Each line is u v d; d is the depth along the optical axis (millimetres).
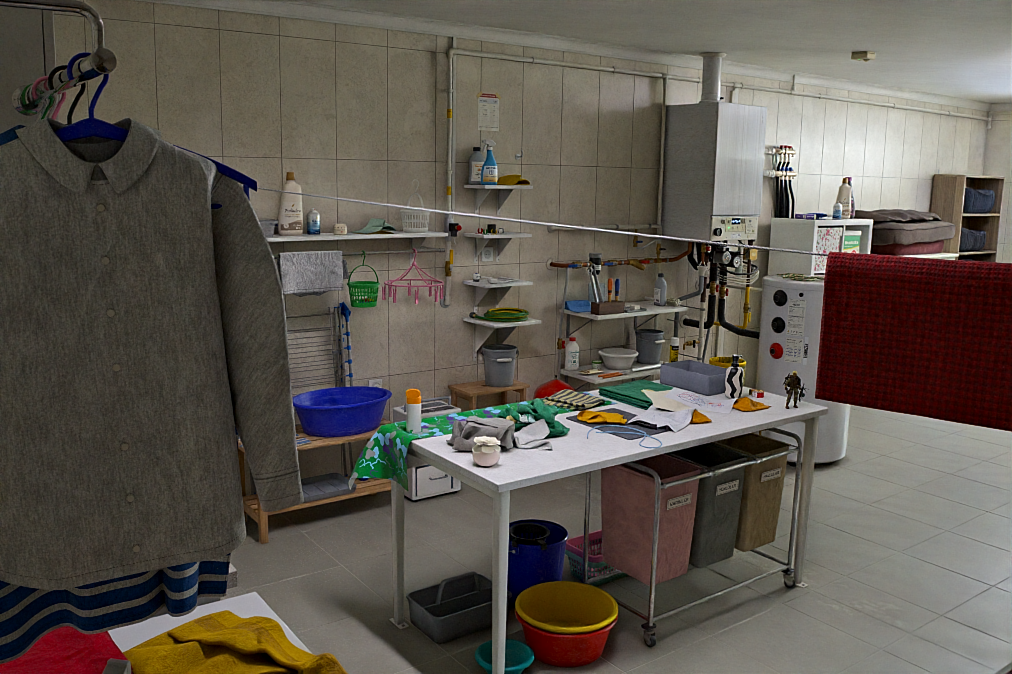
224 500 1170
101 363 1080
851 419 6478
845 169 7212
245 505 4273
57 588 1086
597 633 3056
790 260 6512
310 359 4680
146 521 1144
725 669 3103
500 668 2824
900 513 4612
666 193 5952
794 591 3711
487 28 4923
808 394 5237
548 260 5511
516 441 3007
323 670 1495
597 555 3958
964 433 6140
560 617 3371
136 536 1140
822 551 4124
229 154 4252
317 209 4567
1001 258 8524
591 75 5485
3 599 1176
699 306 6416
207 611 1740
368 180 4710
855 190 7342
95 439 1093
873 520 4513
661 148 5890
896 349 1803
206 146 4181
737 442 3860
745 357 6824
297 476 1217
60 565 1083
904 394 1801
